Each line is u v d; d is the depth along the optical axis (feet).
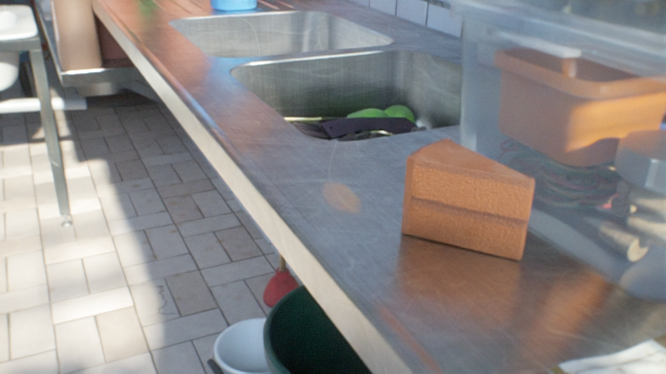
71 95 13.431
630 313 1.423
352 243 1.676
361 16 4.665
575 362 1.207
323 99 3.613
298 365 3.720
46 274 7.311
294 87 3.510
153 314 6.668
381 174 2.086
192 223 8.480
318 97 3.595
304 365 3.765
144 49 3.539
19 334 6.323
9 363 5.941
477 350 1.296
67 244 7.926
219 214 8.731
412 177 1.645
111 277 7.275
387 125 3.410
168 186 9.500
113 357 6.049
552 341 1.328
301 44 4.894
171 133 11.523
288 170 2.098
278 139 2.353
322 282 1.571
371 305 1.412
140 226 8.372
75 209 8.764
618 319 1.402
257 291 7.092
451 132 2.465
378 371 1.360
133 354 6.095
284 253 1.802
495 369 1.246
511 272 1.566
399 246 1.667
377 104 3.783
